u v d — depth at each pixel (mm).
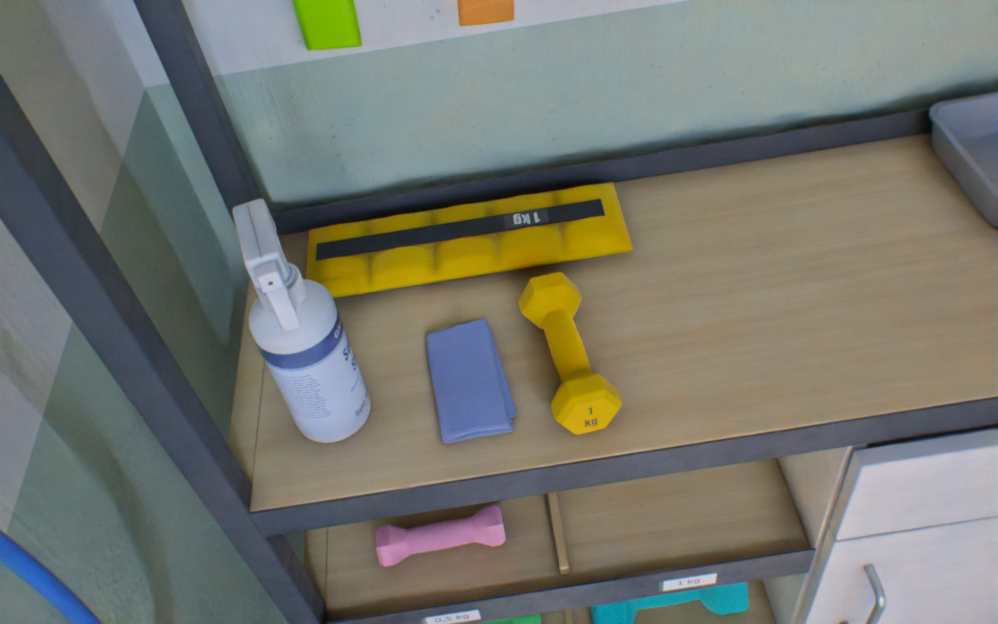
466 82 881
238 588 889
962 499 794
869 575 867
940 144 898
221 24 808
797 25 874
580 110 920
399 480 725
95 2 762
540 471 721
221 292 978
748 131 964
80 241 504
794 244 856
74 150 681
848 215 875
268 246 588
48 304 607
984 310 776
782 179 922
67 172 664
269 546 763
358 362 817
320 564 947
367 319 853
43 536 558
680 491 957
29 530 544
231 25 810
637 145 961
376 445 752
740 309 808
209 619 803
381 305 864
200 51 782
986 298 784
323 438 750
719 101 931
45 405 584
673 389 756
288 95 870
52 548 566
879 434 736
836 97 943
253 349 844
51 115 653
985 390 720
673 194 925
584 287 849
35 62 641
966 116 914
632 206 920
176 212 878
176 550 754
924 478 758
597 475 735
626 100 917
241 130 893
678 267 853
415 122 909
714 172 942
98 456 644
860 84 934
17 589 522
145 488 713
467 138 930
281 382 701
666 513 941
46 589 450
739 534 915
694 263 854
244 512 718
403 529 928
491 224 884
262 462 753
